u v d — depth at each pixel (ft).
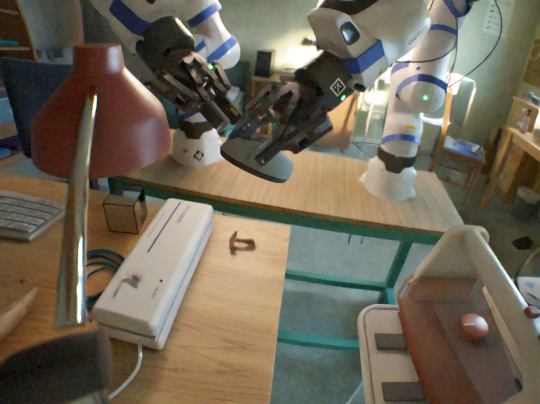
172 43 1.153
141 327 1.208
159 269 1.523
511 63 9.770
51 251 1.653
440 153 8.022
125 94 0.663
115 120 0.624
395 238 2.732
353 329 4.283
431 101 2.390
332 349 3.568
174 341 1.372
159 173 2.768
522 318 0.725
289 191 2.887
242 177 2.972
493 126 10.874
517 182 8.430
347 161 3.698
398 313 1.262
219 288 1.768
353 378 3.536
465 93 10.358
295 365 3.610
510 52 9.595
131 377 1.131
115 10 1.066
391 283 4.518
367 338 1.167
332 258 5.659
